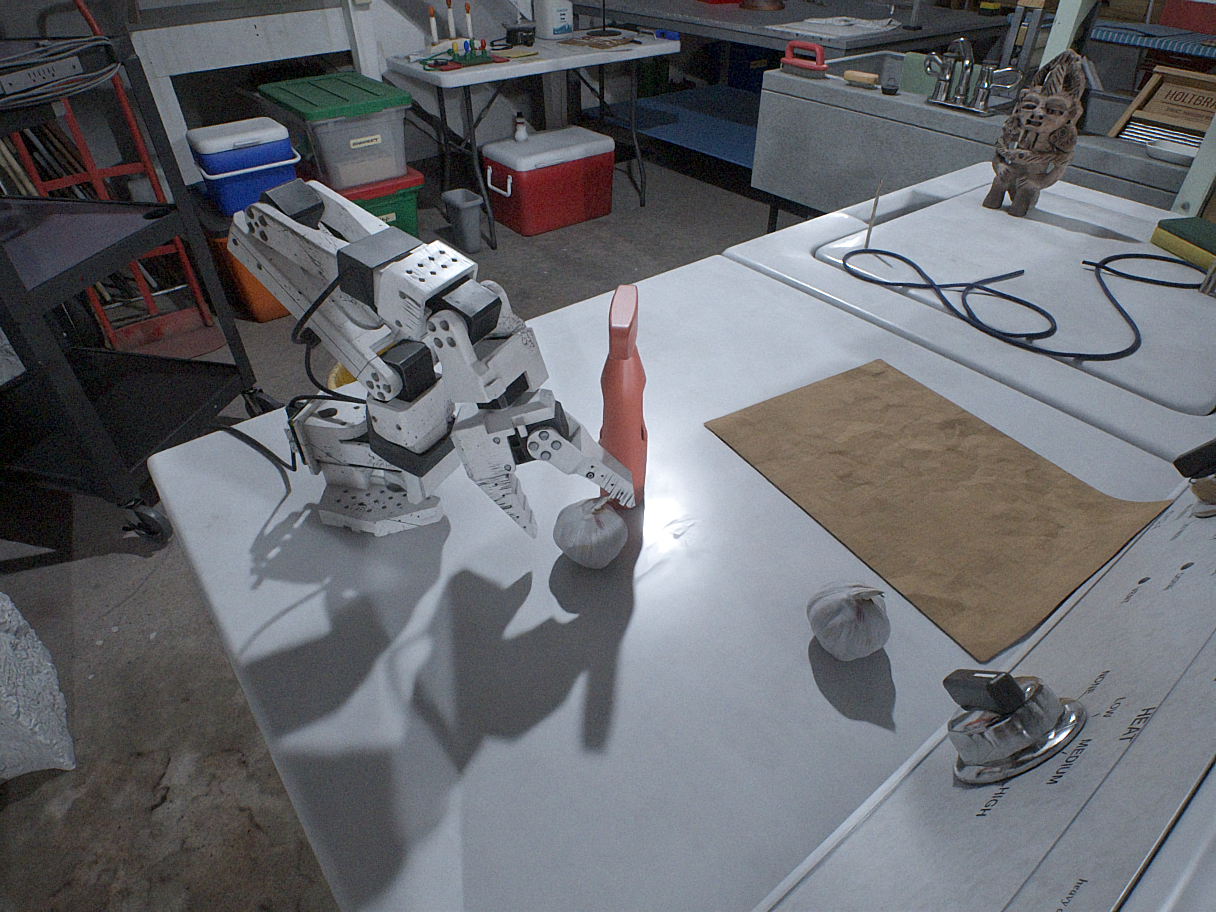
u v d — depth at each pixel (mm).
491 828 365
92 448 1600
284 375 2427
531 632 461
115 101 3262
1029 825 245
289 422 513
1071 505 547
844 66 2250
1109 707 288
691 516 543
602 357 723
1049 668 368
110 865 1212
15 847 1227
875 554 509
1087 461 591
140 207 1795
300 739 403
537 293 2887
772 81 2081
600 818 369
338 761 393
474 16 4069
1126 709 277
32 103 1347
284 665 442
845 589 432
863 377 690
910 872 266
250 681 434
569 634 460
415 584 493
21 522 1874
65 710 1440
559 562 508
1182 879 182
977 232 955
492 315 414
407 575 499
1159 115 1775
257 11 2704
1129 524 505
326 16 2855
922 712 414
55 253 1577
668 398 666
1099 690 308
